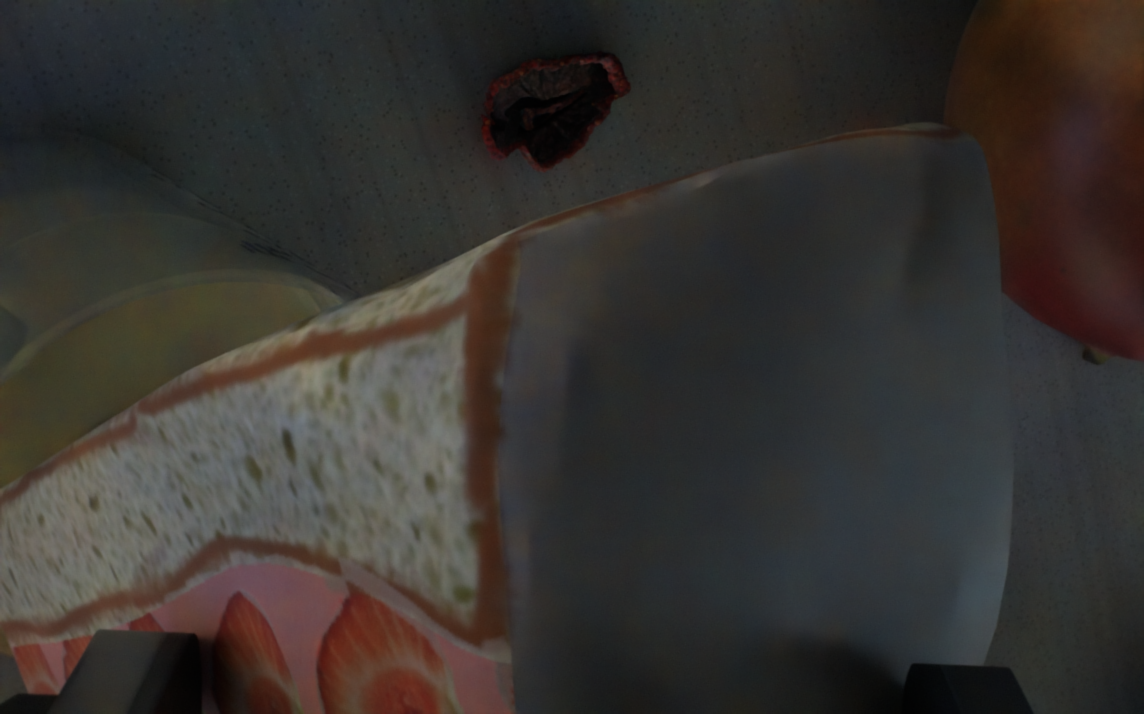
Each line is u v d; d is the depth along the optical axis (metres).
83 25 0.393
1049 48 0.433
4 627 0.198
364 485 0.118
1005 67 0.442
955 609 0.154
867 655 0.141
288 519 0.126
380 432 0.116
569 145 0.446
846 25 0.478
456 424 0.111
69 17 0.391
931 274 0.143
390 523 0.117
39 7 0.388
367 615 0.121
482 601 0.112
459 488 0.111
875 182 0.139
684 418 0.118
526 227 0.117
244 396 0.126
